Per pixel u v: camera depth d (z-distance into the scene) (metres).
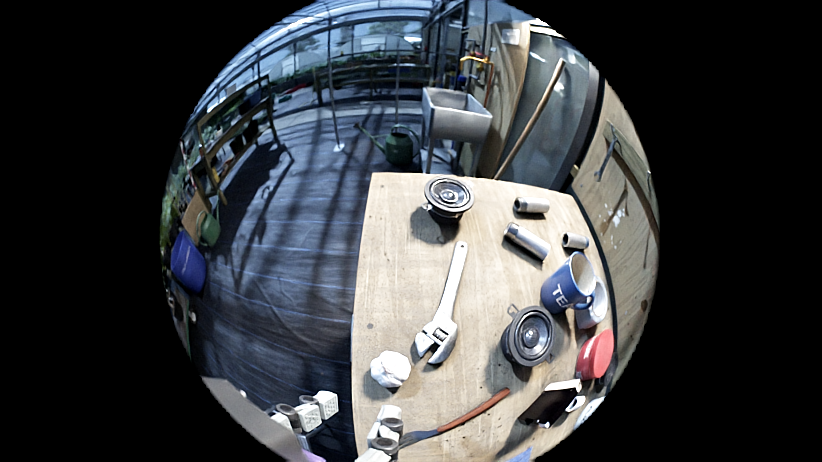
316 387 0.784
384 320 0.270
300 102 3.639
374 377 0.196
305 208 1.511
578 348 0.222
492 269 0.325
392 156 1.805
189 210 0.917
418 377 0.224
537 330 0.222
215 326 0.786
